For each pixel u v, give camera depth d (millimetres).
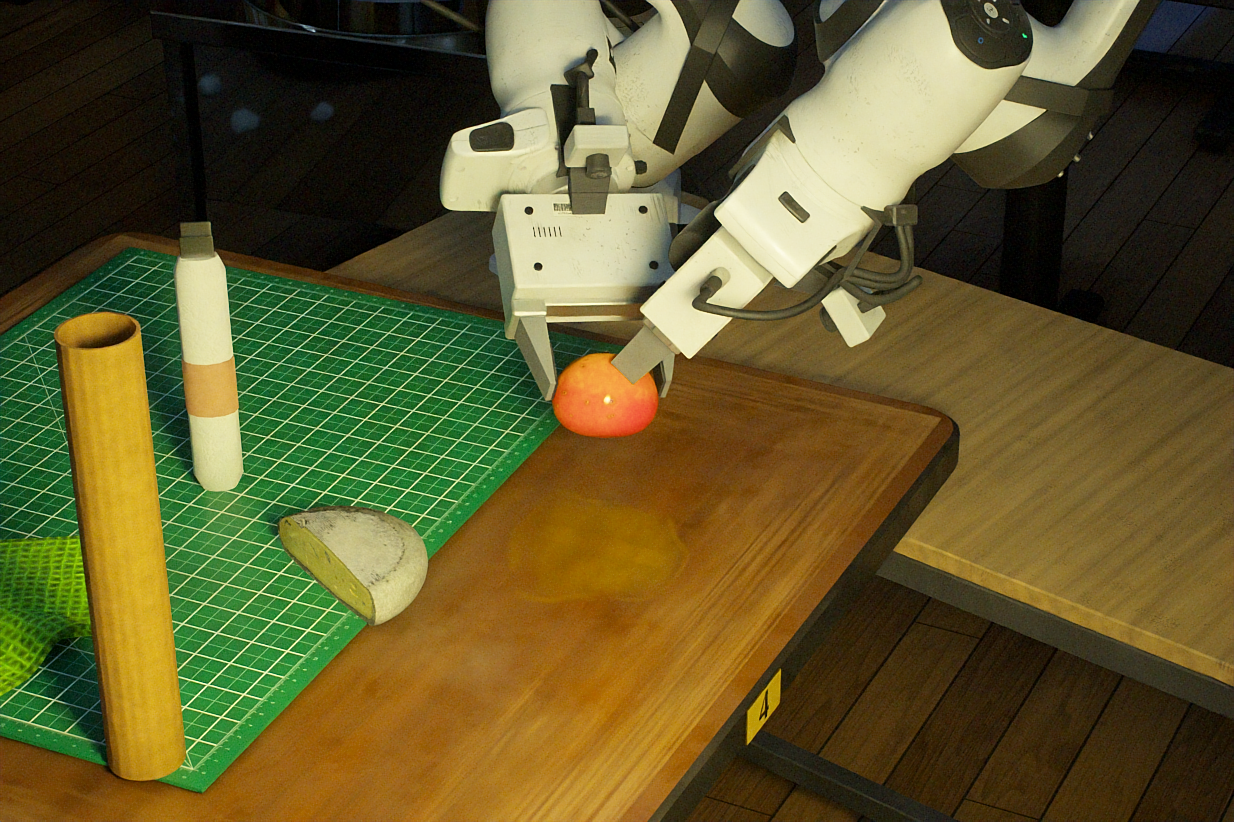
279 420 1869
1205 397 2024
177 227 3963
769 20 1780
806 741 2794
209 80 3595
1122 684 2883
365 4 3446
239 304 2034
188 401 1747
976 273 3802
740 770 2749
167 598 1458
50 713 1554
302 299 2041
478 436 1846
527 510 1764
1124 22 1557
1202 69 4397
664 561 1705
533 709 1560
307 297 2044
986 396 2028
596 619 1645
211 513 1755
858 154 1495
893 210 1517
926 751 2777
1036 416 1999
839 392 1908
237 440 1766
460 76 3415
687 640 1624
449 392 1904
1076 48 1564
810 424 1866
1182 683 1736
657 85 1796
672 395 1906
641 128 1816
